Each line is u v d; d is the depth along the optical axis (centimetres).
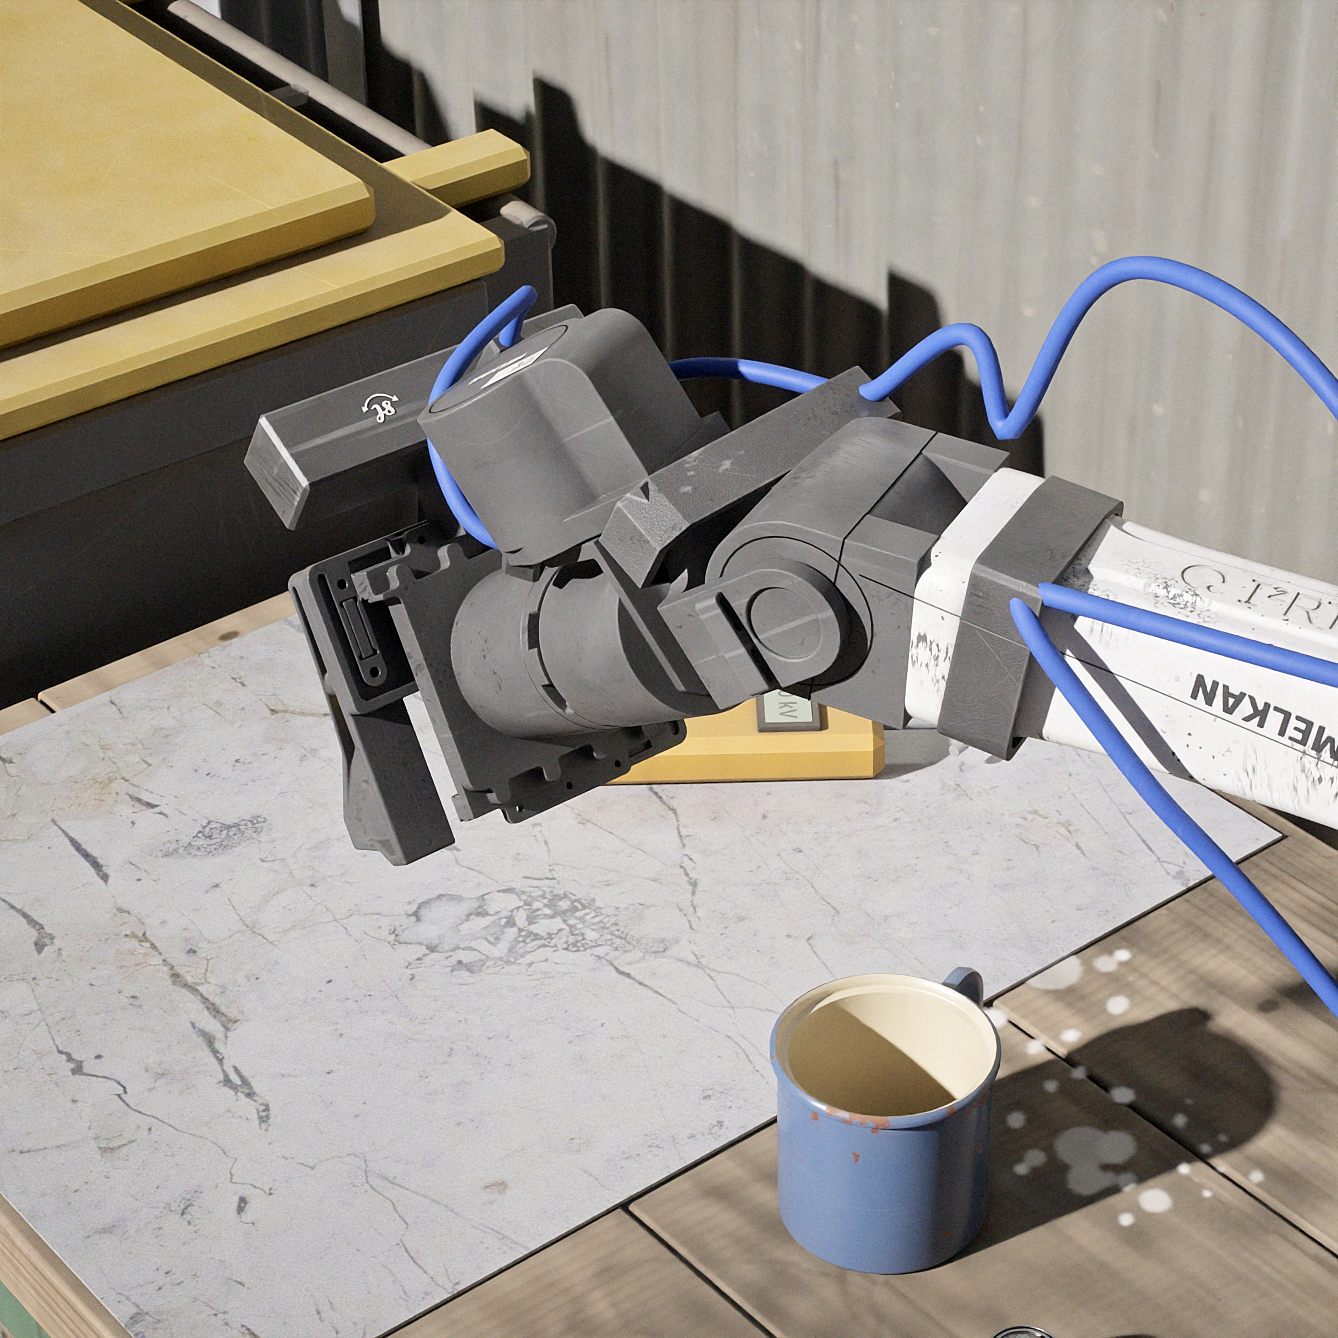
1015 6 187.4
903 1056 132.6
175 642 168.0
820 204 208.2
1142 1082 138.1
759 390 221.7
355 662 105.1
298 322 168.8
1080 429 196.1
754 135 211.5
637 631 96.5
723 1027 141.2
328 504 103.0
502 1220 131.5
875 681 92.4
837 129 204.6
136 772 157.9
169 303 168.8
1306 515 184.7
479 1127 136.2
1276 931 90.0
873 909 147.9
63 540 168.9
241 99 190.1
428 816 106.6
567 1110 136.9
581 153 230.9
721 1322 126.8
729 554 92.6
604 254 230.6
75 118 181.0
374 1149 135.2
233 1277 129.1
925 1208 127.1
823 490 92.4
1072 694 88.4
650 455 94.8
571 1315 127.3
